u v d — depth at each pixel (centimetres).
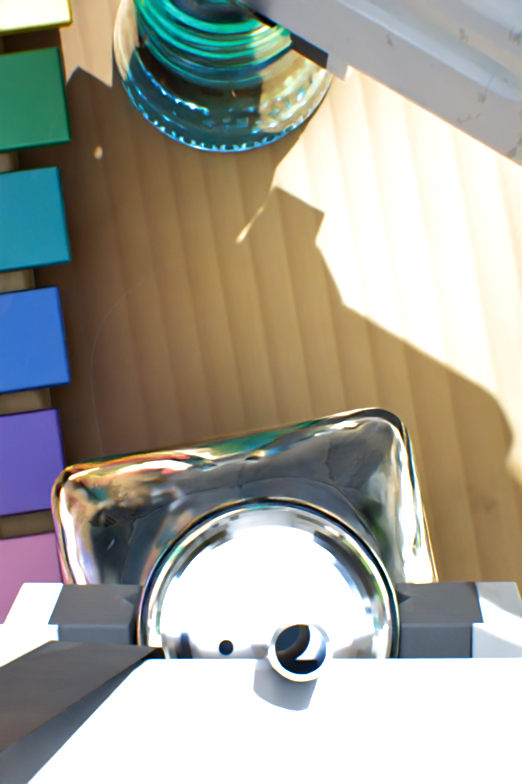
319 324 46.0
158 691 16.4
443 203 46.3
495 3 28.6
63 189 46.2
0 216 44.0
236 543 19.9
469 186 46.4
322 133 46.5
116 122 46.4
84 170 46.3
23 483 43.4
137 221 46.2
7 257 43.9
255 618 19.4
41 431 43.5
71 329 45.9
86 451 45.6
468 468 45.7
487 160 46.5
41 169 44.2
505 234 46.3
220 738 15.4
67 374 43.7
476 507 45.6
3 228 44.0
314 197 46.3
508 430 45.8
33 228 44.0
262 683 16.5
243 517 20.0
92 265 46.1
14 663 16.4
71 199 46.2
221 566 19.8
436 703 16.0
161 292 46.0
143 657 17.9
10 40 46.6
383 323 46.0
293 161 46.4
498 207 46.3
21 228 44.0
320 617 19.8
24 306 43.8
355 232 46.2
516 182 46.4
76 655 16.9
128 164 46.3
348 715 15.8
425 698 16.1
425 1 29.5
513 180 46.4
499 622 20.4
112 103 46.5
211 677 16.7
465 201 46.3
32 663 16.5
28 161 46.3
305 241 46.2
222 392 45.8
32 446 43.5
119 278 46.0
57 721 15.8
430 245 46.2
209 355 45.9
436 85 33.5
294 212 46.3
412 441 45.7
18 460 43.5
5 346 43.7
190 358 45.9
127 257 46.1
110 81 46.5
